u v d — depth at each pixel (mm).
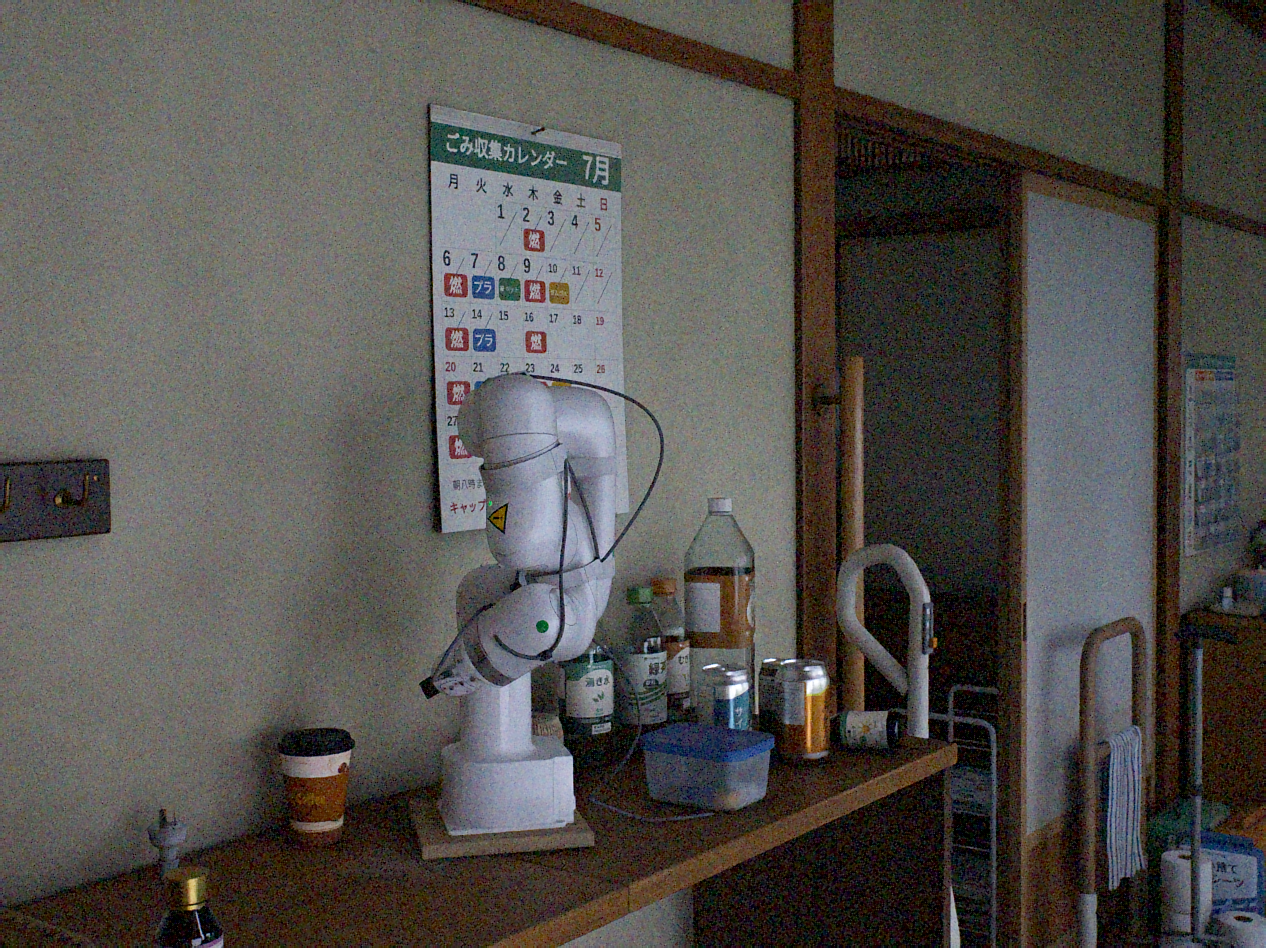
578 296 2119
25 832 1467
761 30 2496
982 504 4534
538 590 1493
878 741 2014
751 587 2187
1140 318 4039
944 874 2082
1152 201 4034
